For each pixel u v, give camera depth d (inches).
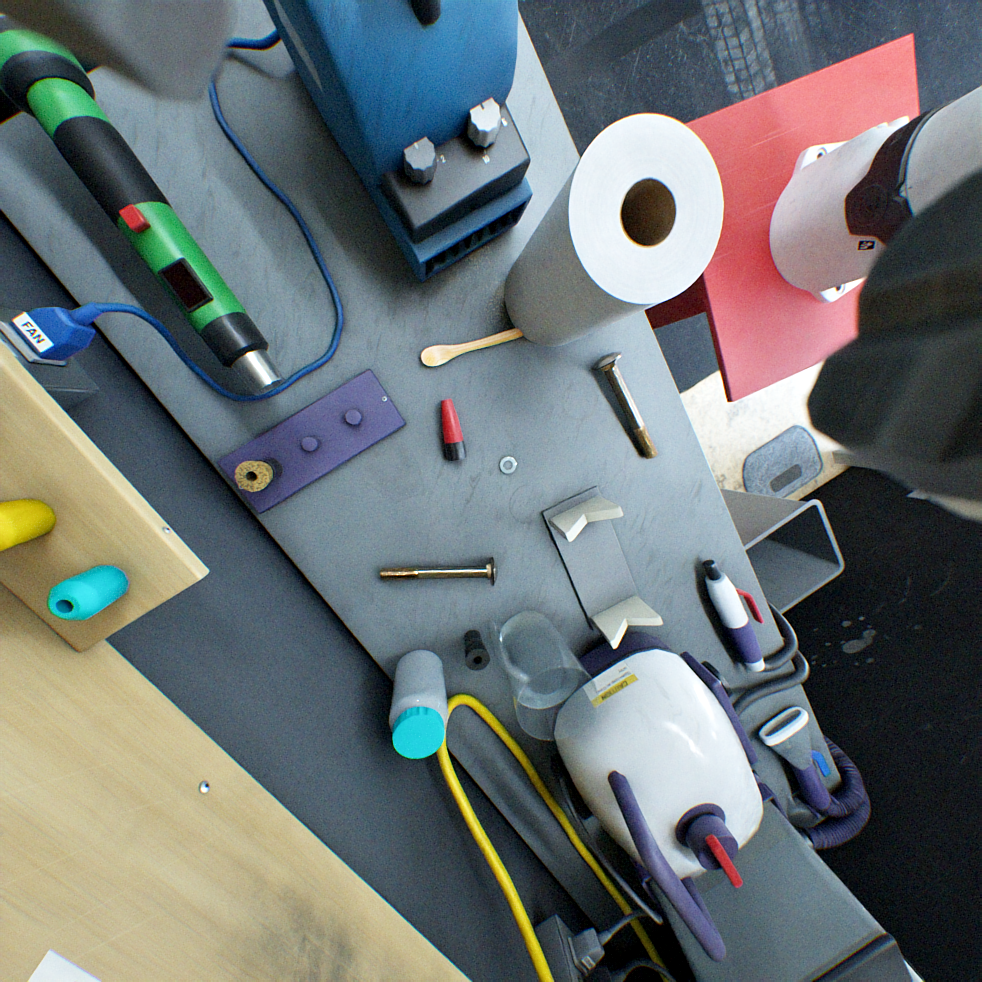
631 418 21.73
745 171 19.48
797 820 32.73
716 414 62.22
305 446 18.87
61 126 12.86
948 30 55.04
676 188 11.63
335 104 12.87
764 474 65.69
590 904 30.83
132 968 7.38
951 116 13.95
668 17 49.07
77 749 8.47
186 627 13.56
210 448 19.31
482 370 20.60
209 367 18.54
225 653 14.44
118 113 16.04
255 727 13.79
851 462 64.83
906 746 34.82
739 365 21.68
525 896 24.92
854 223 17.10
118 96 15.93
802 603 51.55
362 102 11.55
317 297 18.65
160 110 16.24
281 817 11.90
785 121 19.27
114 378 17.50
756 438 64.35
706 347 59.35
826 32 52.48
